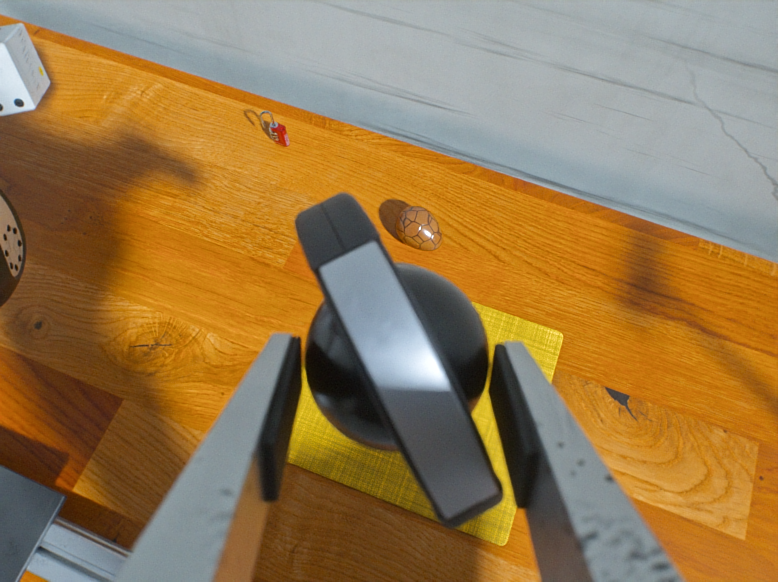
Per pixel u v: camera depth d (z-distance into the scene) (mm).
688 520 527
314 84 719
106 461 547
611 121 596
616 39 510
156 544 67
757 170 580
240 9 649
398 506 532
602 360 587
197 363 585
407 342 89
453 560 514
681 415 565
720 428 560
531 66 571
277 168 677
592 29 510
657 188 658
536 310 608
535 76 581
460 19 553
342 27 618
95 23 772
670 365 585
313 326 117
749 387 576
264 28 663
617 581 65
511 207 657
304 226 107
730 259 632
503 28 544
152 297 613
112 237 641
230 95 720
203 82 728
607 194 699
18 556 472
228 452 83
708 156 588
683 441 555
